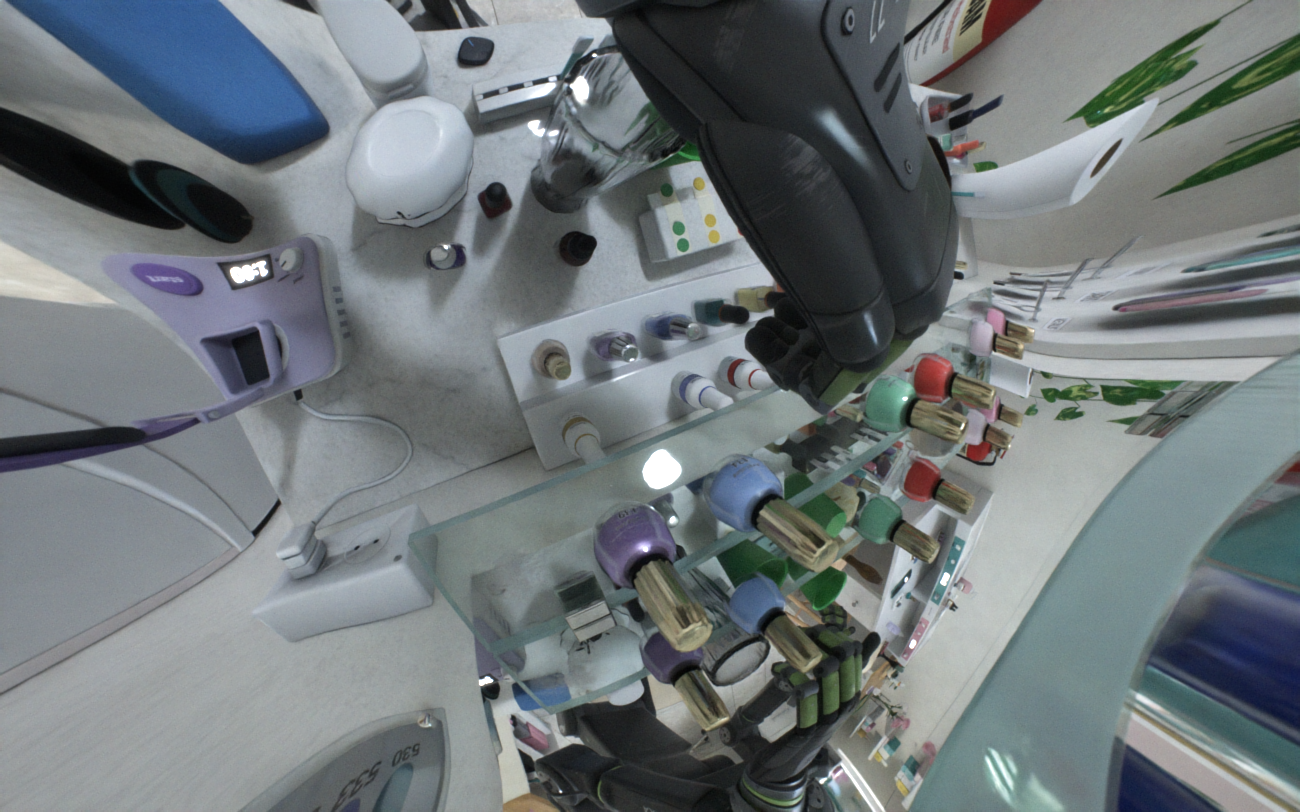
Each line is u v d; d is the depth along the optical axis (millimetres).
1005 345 242
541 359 361
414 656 180
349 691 147
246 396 177
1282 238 424
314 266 233
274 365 208
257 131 202
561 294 385
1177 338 244
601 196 371
